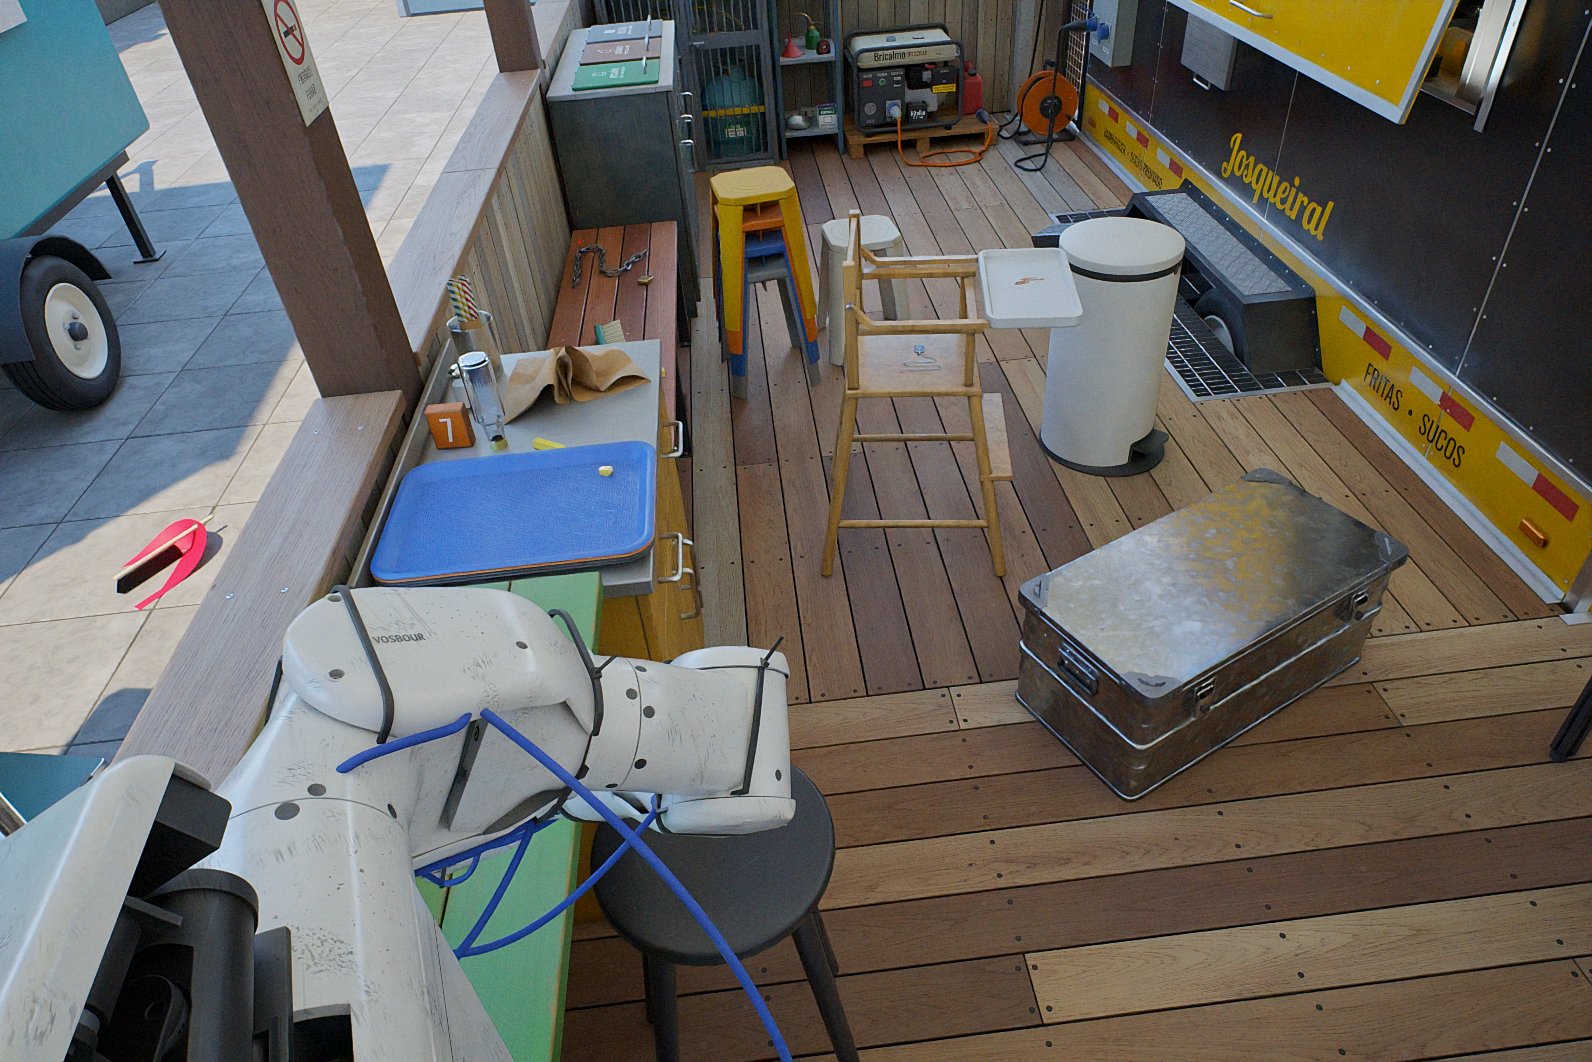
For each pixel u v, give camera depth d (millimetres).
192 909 347
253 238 5262
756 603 2795
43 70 4137
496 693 540
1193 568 2275
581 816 810
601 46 4101
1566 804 2136
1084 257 2804
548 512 1637
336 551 1477
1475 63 2791
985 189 5125
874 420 3491
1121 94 5091
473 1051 447
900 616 2717
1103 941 1967
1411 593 2660
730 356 3593
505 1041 938
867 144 5797
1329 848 2098
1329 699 2398
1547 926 1931
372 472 1646
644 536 1537
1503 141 2623
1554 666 2434
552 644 600
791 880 1286
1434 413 3005
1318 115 3426
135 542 3212
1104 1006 1867
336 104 7261
